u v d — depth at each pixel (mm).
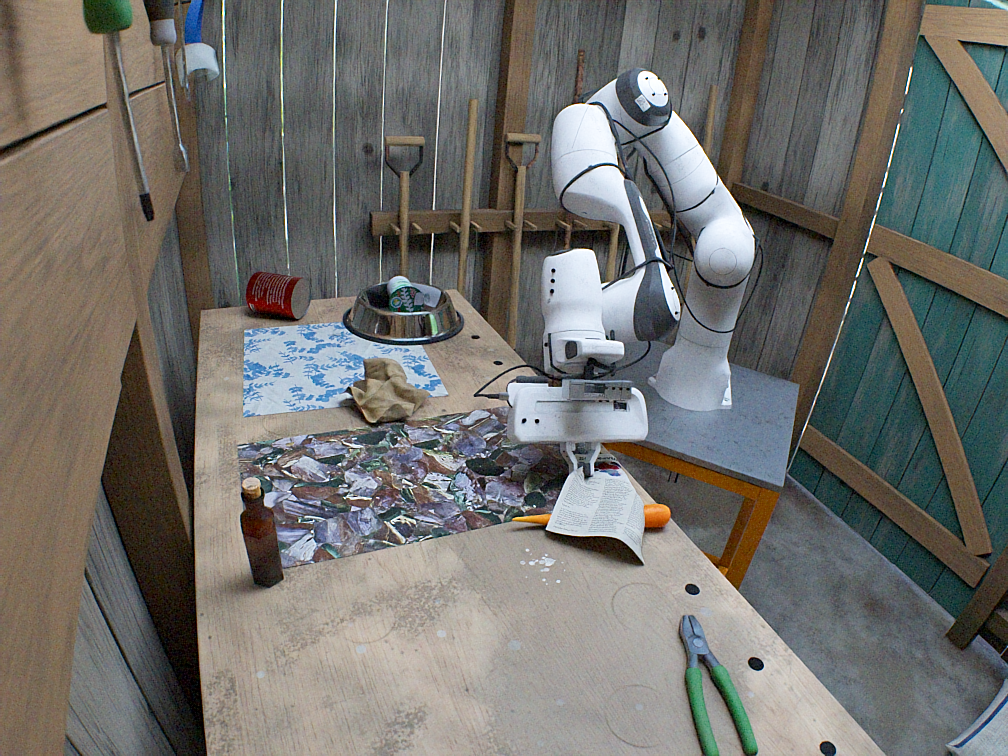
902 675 1557
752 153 2354
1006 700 1343
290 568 667
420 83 1836
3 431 208
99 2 234
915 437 1852
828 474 2224
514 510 794
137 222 578
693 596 685
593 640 621
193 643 763
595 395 772
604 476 826
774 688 573
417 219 1956
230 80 1605
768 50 2160
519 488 836
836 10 1830
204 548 675
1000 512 1571
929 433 1800
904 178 1752
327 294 2064
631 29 2008
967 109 1493
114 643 539
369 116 1826
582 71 1941
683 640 619
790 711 548
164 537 668
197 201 1668
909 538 1902
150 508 642
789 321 2320
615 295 875
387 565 689
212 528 705
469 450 903
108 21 240
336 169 1868
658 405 1243
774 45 2127
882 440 1980
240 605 611
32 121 260
